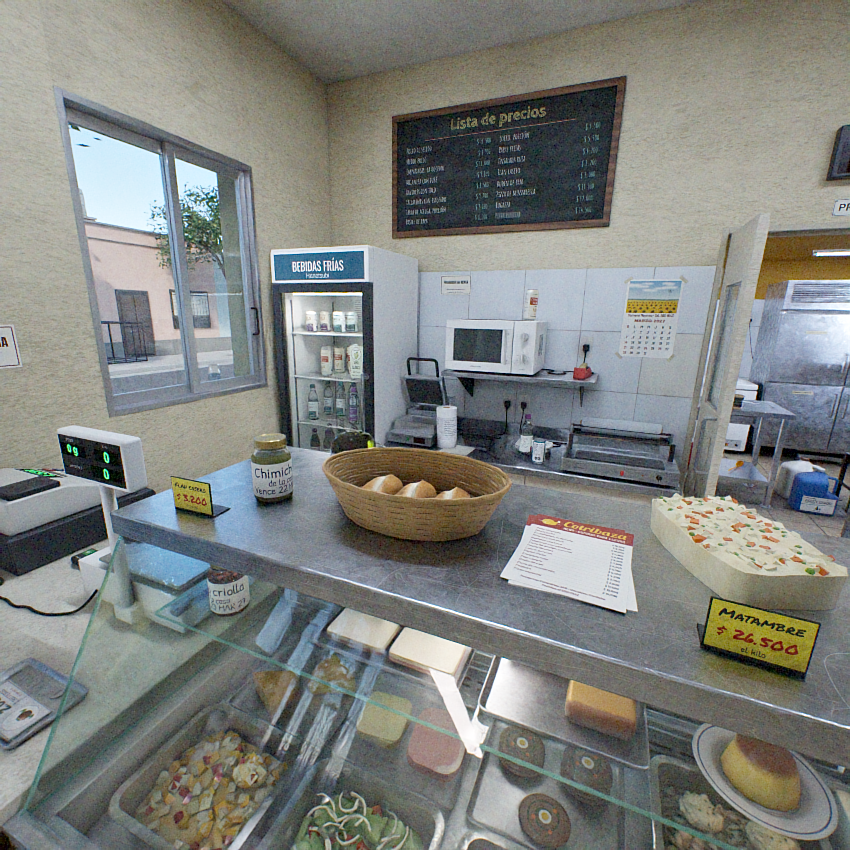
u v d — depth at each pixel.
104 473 0.888
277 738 0.817
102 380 1.730
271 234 2.457
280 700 0.925
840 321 4.713
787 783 0.492
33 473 1.394
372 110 2.652
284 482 0.775
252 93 2.226
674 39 2.025
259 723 0.844
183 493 0.726
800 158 1.946
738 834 0.700
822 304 4.749
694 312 2.229
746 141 2.005
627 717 0.574
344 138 2.762
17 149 1.411
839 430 4.927
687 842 0.695
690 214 2.149
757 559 0.527
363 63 2.498
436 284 2.734
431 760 0.812
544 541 0.653
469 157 2.487
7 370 1.454
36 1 1.411
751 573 0.501
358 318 2.856
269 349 2.548
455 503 0.605
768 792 0.496
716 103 2.017
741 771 0.514
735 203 2.071
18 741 0.725
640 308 2.320
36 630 0.992
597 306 2.401
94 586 1.079
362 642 0.717
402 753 0.850
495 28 2.173
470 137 2.461
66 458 0.933
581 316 2.444
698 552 0.566
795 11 1.850
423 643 0.713
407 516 0.628
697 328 2.239
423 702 0.962
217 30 2.007
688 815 0.711
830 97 1.866
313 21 2.144
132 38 1.684
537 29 2.175
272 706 0.912
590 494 2.079
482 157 2.460
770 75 1.924
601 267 2.355
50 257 1.526
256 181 2.316
